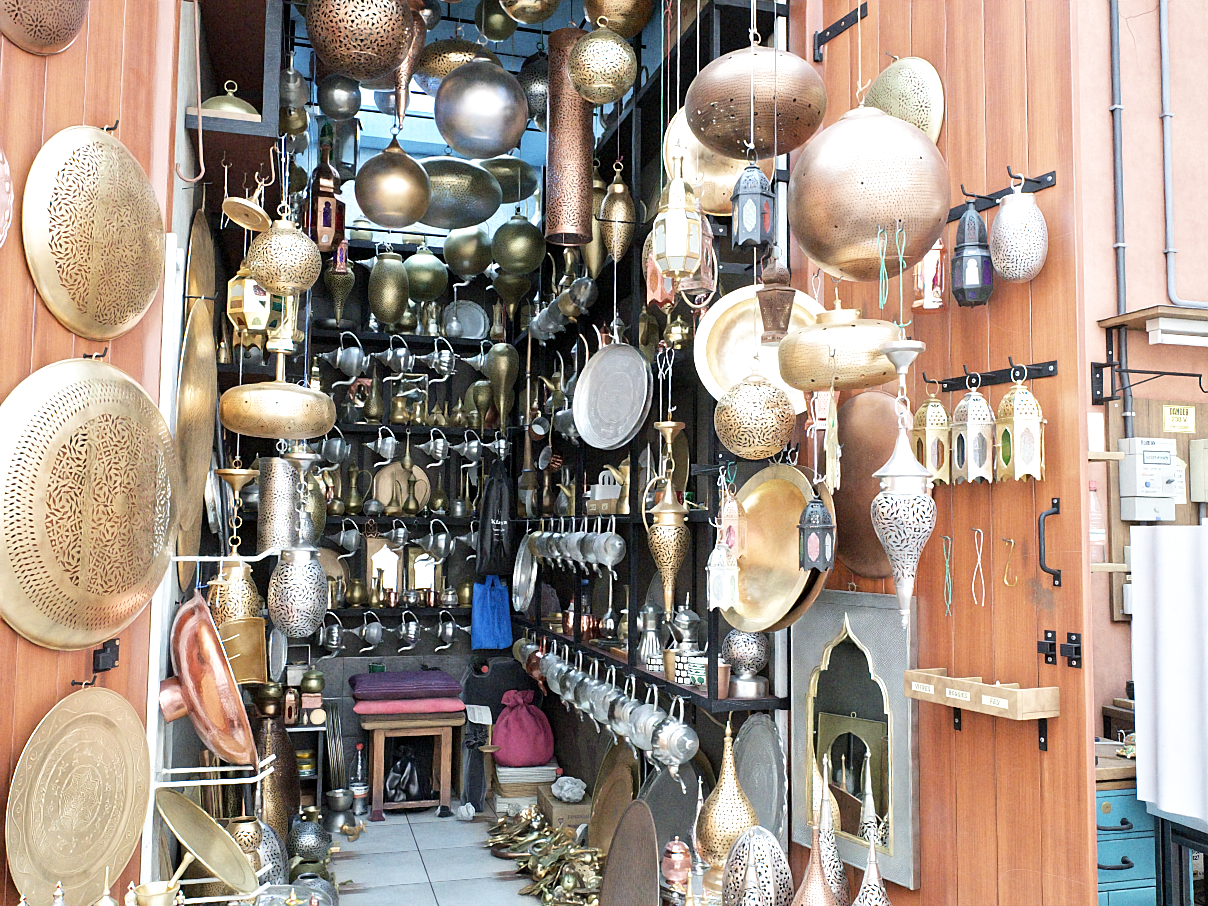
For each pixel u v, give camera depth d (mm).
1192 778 2198
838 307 2069
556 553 3970
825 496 2362
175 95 2356
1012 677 2064
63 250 1891
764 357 2637
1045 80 2049
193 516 2603
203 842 2278
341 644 4982
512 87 3006
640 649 3422
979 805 2126
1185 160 3049
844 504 2463
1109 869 2350
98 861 2011
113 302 2025
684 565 3495
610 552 3280
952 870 2185
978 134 2202
